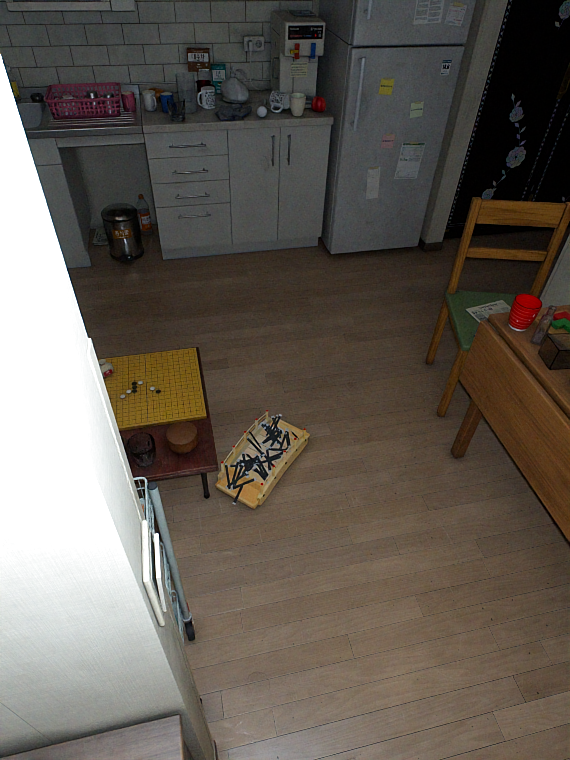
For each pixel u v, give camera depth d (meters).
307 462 2.157
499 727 1.485
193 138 2.771
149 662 0.607
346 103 2.699
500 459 2.195
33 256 0.269
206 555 1.846
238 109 2.830
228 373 2.541
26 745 0.725
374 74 2.622
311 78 2.930
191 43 2.937
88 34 2.805
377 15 2.442
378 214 3.192
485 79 2.761
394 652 1.625
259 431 2.205
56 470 0.336
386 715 1.500
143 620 0.523
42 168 2.710
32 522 0.369
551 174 3.361
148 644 0.569
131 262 3.267
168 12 2.815
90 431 0.352
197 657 1.600
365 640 1.649
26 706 0.619
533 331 1.663
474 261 3.383
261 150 2.894
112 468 0.419
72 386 0.317
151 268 3.222
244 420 2.319
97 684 0.620
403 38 2.536
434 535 1.926
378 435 2.275
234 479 2.034
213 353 2.648
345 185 3.009
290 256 3.370
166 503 1.997
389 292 3.094
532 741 1.463
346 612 1.712
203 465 1.835
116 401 2.028
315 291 3.082
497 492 2.073
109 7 2.494
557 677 1.585
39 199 0.298
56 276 0.314
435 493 2.062
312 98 2.939
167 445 1.896
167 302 2.962
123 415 1.975
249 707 1.506
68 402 0.302
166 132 2.691
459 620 1.702
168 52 2.943
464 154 3.038
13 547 0.385
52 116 2.722
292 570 1.813
